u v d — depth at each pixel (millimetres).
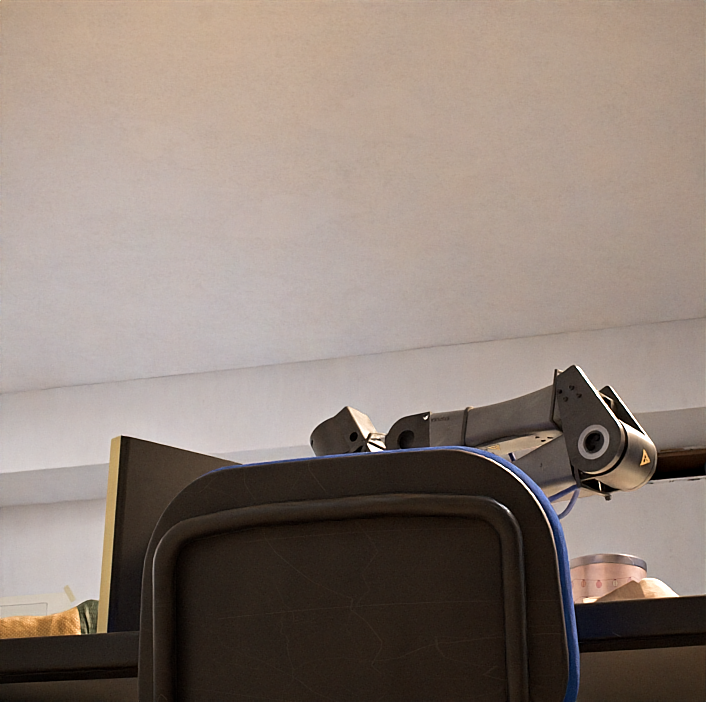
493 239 4699
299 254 4806
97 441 5603
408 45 3859
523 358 5248
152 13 3766
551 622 1626
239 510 1701
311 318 5188
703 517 5219
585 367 5175
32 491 5834
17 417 5732
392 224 4633
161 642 1709
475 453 1674
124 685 2041
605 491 1913
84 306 5146
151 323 5246
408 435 2047
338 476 1693
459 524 1657
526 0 3692
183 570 1740
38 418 5705
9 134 4247
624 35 3801
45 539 5893
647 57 3878
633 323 5170
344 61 3923
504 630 1612
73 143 4281
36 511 5944
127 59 3934
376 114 4128
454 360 5317
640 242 4694
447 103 4076
